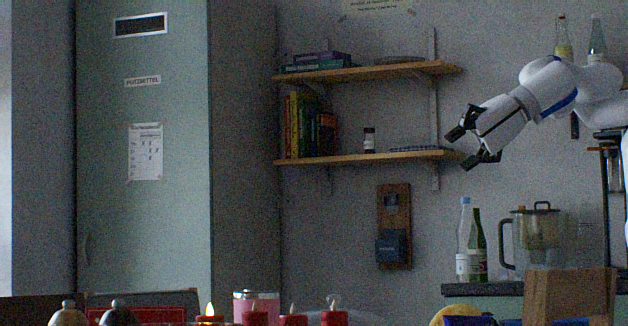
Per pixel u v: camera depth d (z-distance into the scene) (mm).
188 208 4775
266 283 5080
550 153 4778
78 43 5038
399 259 4910
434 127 4965
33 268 4768
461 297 4403
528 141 4816
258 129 5096
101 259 4920
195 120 4789
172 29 4860
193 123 4792
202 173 4760
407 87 5037
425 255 4956
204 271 4727
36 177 4814
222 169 4829
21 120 4757
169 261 4793
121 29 4962
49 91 4914
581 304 2100
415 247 4975
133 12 4940
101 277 4914
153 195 4843
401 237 4983
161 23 4882
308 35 5235
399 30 5068
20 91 4761
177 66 4839
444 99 4969
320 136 5026
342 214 5115
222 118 4851
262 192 5095
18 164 4727
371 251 5051
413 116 5018
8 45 4737
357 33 5144
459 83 4948
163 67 4865
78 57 5033
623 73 4685
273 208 5168
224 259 4804
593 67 3077
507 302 4334
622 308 4172
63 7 5022
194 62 4809
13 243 4676
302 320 2170
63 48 5007
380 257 4942
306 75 4962
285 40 5278
